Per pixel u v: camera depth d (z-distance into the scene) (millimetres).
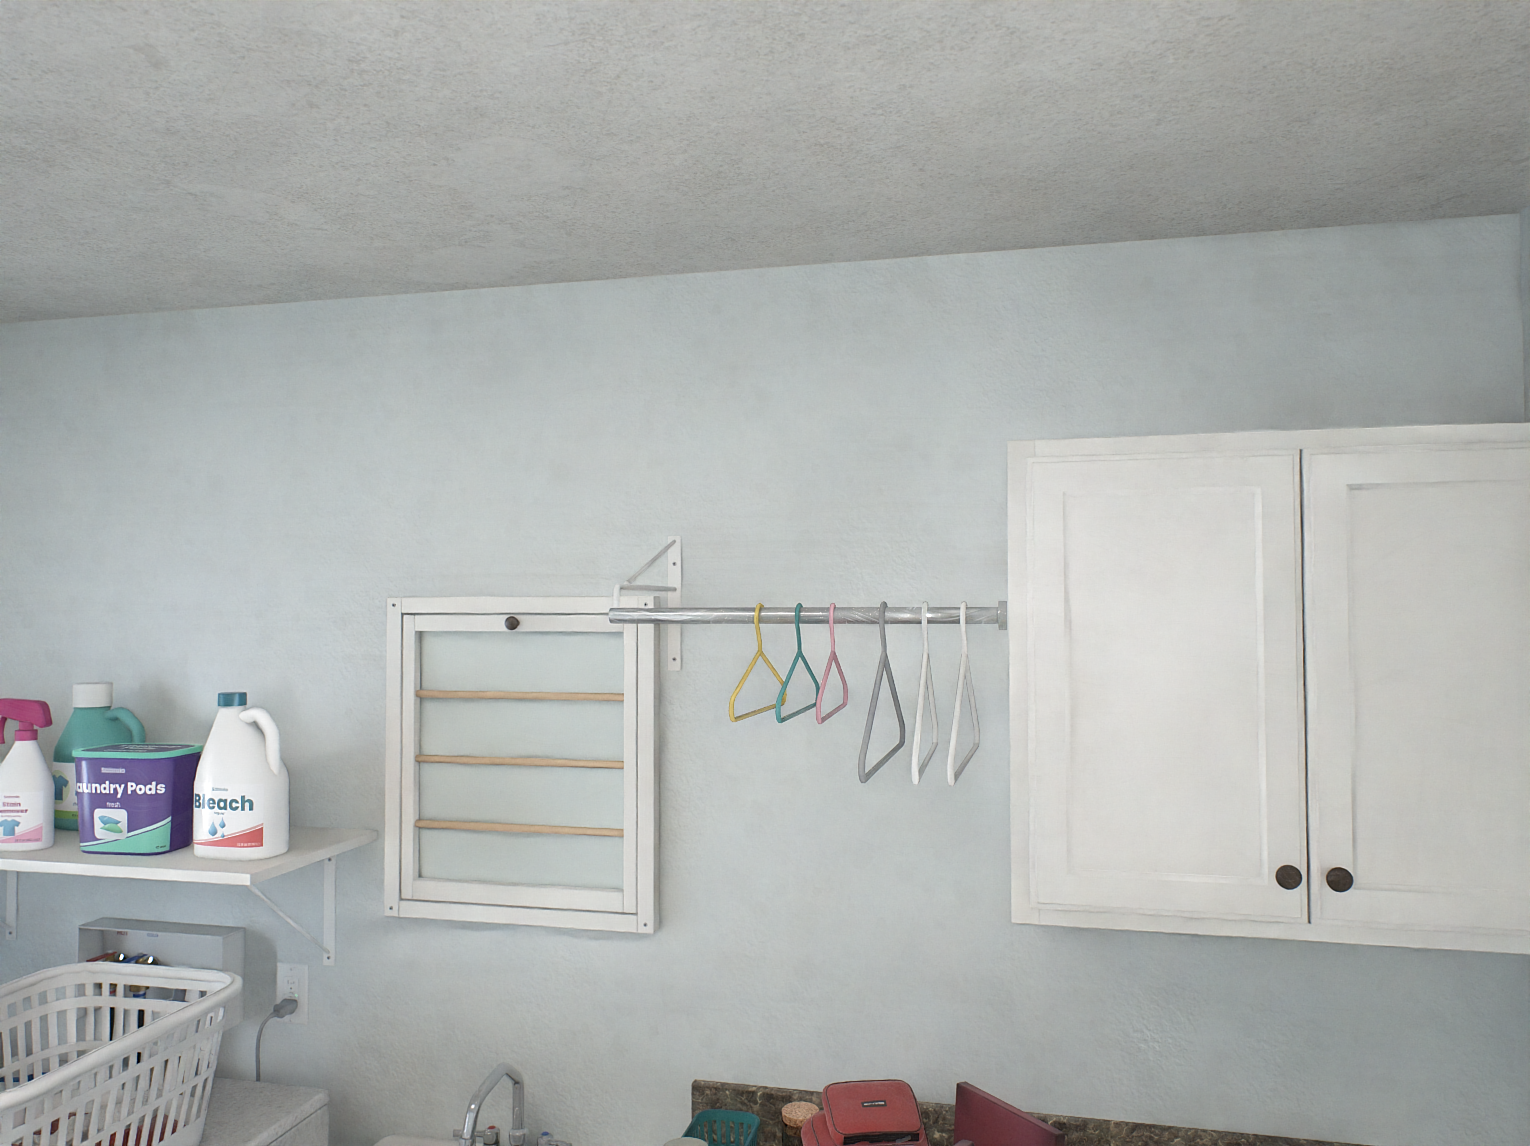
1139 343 1840
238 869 1808
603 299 2057
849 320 1952
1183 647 1510
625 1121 1999
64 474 2317
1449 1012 1707
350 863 2139
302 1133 1934
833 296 1960
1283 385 1788
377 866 2126
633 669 1988
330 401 2180
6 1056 1809
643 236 1819
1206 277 1820
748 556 1980
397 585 2135
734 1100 1936
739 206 1684
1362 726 1458
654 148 1470
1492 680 1425
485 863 2069
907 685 1909
